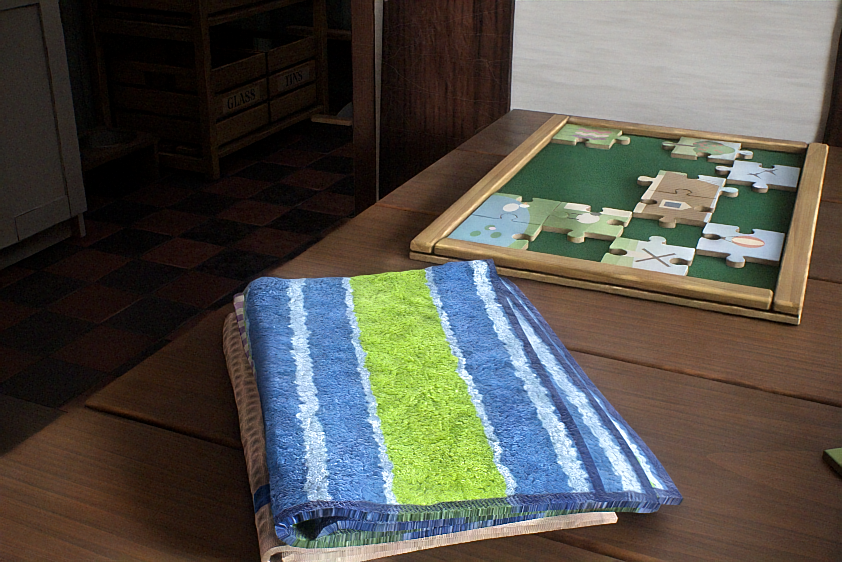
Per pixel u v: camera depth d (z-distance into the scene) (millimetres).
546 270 614
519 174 789
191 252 2536
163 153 3095
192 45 3299
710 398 494
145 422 475
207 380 506
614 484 395
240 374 489
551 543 394
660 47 959
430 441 403
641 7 952
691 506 416
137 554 386
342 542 370
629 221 697
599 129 893
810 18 896
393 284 539
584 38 986
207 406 483
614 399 493
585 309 584
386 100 1096
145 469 436
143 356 2042
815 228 705
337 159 3248
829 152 870
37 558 383
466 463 391
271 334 478
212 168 3024
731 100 950
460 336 485
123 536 395
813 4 891
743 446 457
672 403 490
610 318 574
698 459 447
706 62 947
